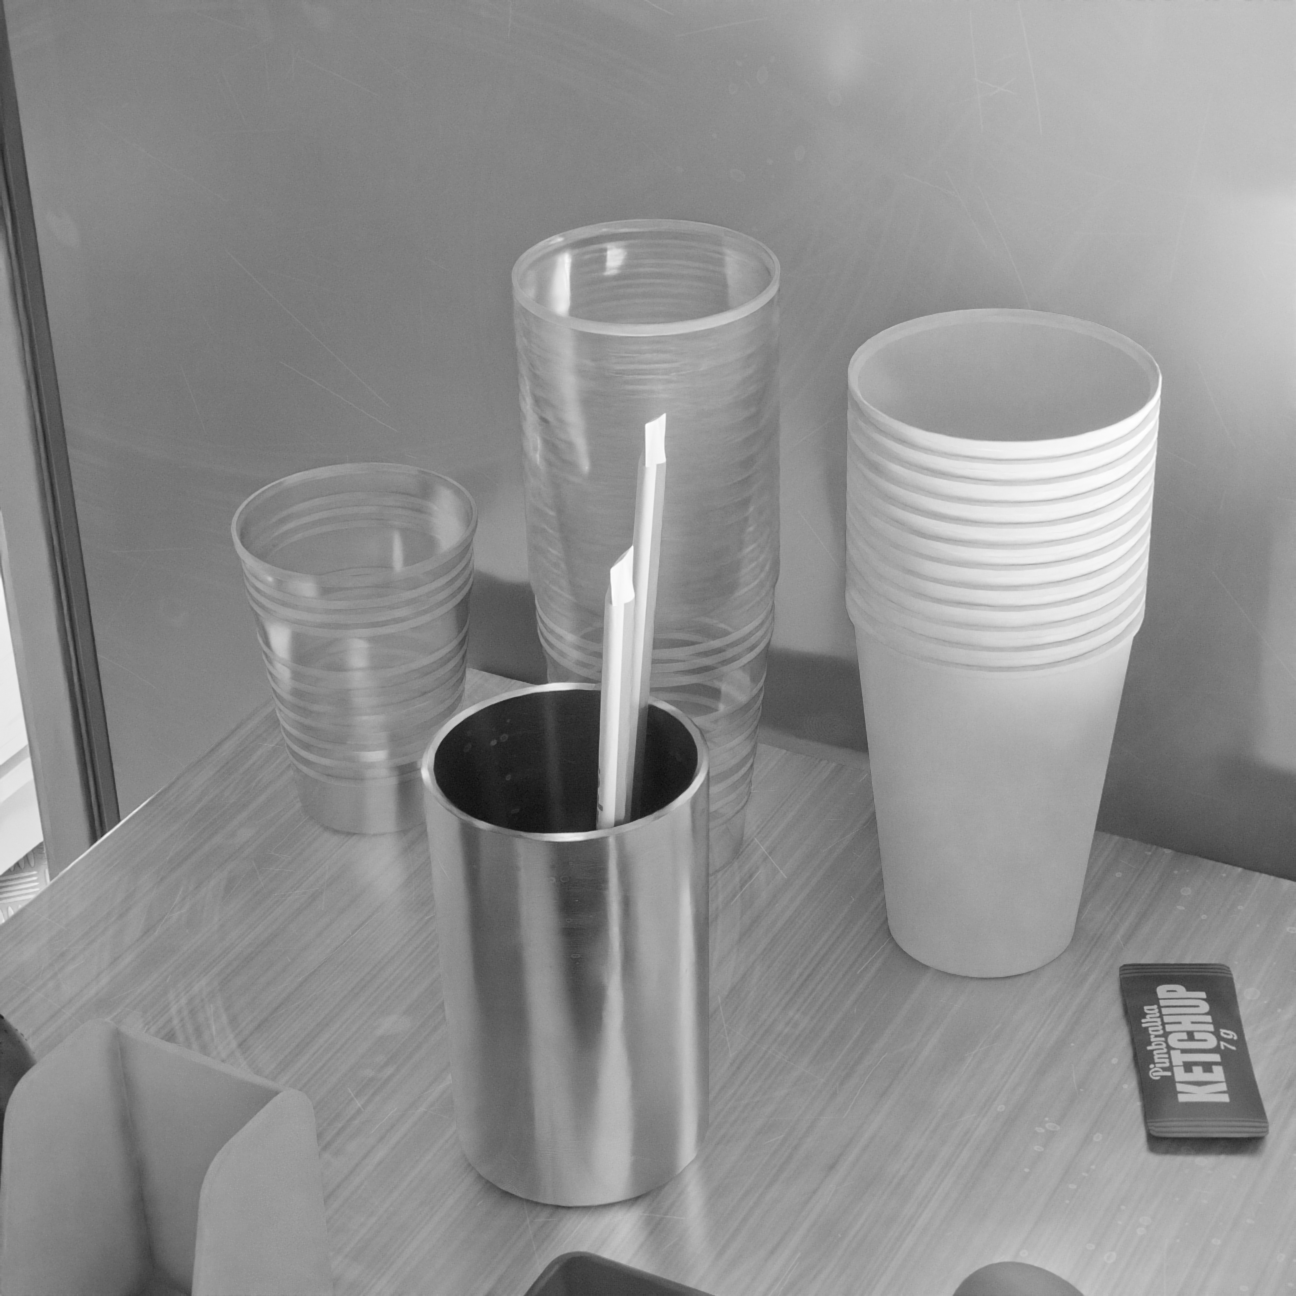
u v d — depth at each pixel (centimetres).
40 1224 71.6
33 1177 70.9
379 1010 87.2
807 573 99.1
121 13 101.7
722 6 90.2
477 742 78.6
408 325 102.2
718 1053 85.0
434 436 104.1
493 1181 80.0
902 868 86.9
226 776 98.5
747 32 90.3
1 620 229.7
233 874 93.5
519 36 94.3
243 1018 87.0
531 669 107.2
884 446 79.3
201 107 102.0
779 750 99.0
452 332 101.4
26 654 120.6
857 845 94.0
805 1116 82.5
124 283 107.7
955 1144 81.3
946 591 79.6
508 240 98.4
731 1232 78.4
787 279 93.8
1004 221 89.1
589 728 79.5
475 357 101.5
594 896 73.7
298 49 98.8
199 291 106.1
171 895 92.6
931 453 77.9
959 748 82.6
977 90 87.5
